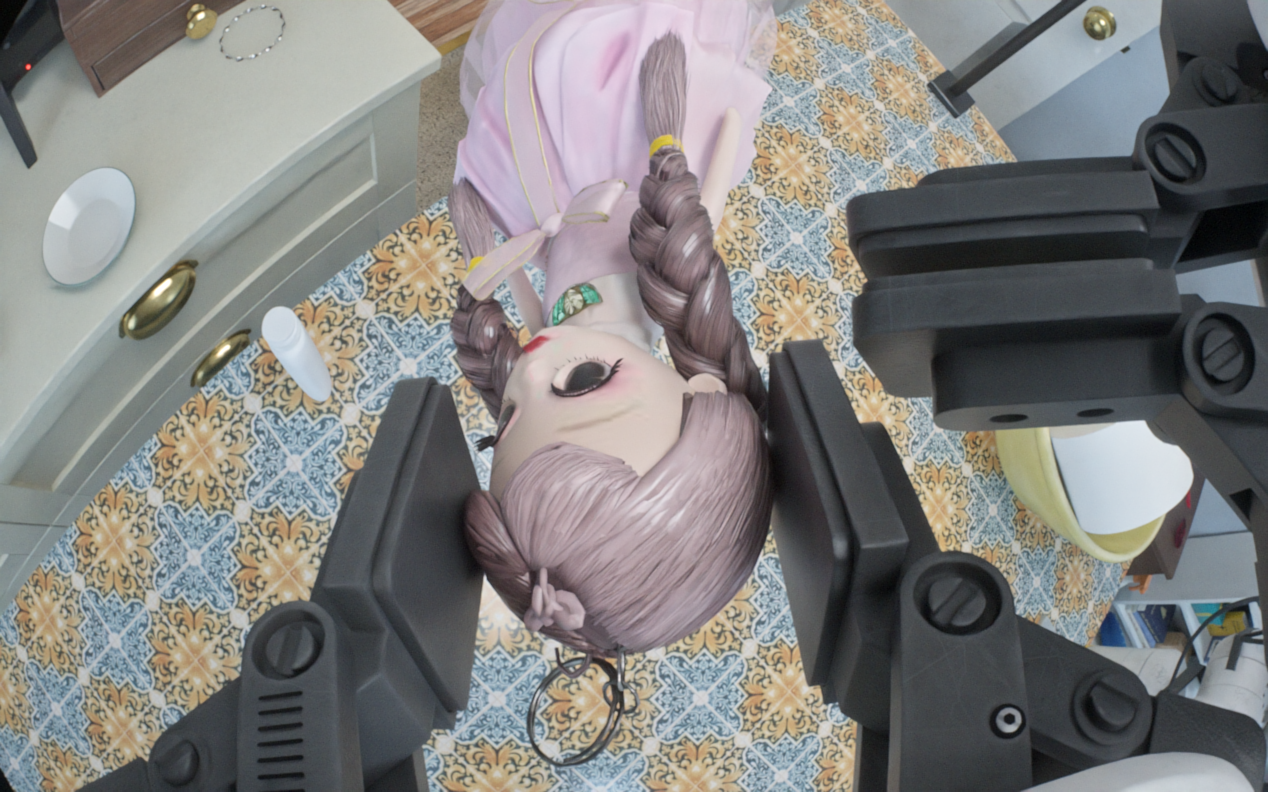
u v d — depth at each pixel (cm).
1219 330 5.4
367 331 51.0
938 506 65.2
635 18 11.8
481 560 8.9
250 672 5.6
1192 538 159.0
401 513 7.3
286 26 48.5
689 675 54.4
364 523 7.0
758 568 57.9
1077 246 6.6
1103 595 72.8
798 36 71.1
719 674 55.2
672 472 8.2
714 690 54.8
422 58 52.2
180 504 43.6
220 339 65.1
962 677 5.2
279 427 47.5
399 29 52.0
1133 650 52.9
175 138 43.8
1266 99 7.4
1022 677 5.1
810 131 68.4
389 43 51.5
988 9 99.9
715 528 8.4
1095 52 88.1
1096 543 58.7
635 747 51.8
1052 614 68.9
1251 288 103.7
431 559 8.0
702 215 9.9
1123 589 172.7
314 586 7.3
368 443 49.6
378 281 51.9
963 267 7.6
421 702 7.3
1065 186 6.3
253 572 44.8
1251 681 35.9
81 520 39.8
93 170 38.6
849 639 6.8
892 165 71.5
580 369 9.2
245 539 45.1
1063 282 6.2
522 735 49.2
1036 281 6.4
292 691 5.5
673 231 9.7
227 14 46.6
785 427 8.8
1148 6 72.1
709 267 9.8
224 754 5.3
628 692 52.5
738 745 54.5
